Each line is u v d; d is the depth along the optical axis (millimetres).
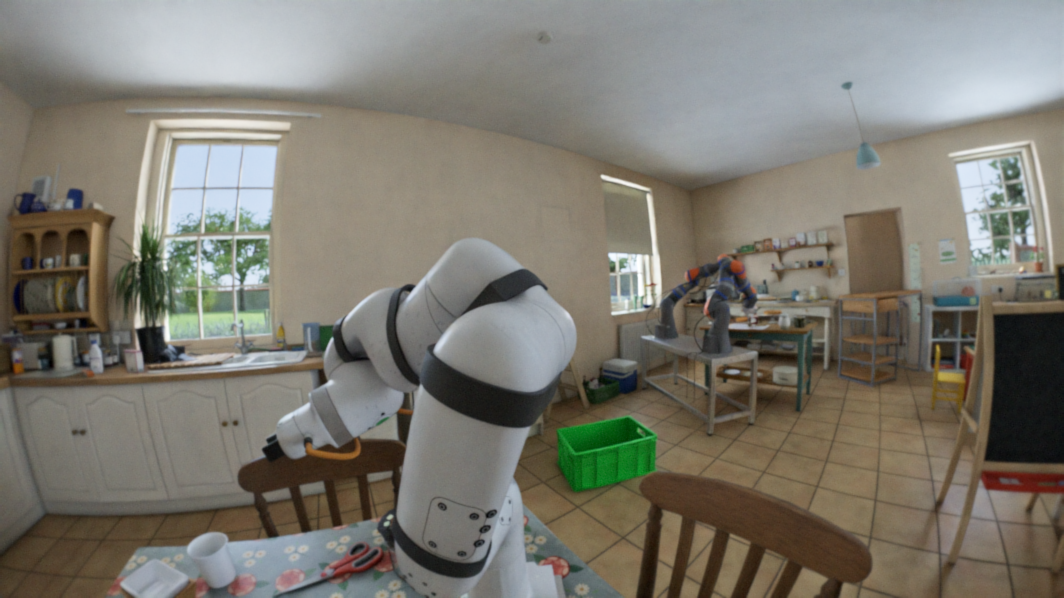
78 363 968
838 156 3180
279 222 2125
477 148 2983
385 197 2485
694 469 1778
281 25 1291
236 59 1411
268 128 2020
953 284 2068
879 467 1206
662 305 3292
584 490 1734
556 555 480
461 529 175
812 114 2419
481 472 171
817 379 2862
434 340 299
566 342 249
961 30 765
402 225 2563
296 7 1205
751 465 1673
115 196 1268
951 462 716
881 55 1363
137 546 738
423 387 184
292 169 2061
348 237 2312
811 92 2070
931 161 2152
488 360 172
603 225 3928
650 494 574
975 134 1599
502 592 278
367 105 2331
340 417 314
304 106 2089
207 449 1256
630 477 1798
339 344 339
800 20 1334
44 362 775
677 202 5035
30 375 638
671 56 1926
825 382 2721
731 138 3192
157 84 1282
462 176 2887
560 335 236
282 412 1537
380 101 2310
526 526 569
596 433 2147
